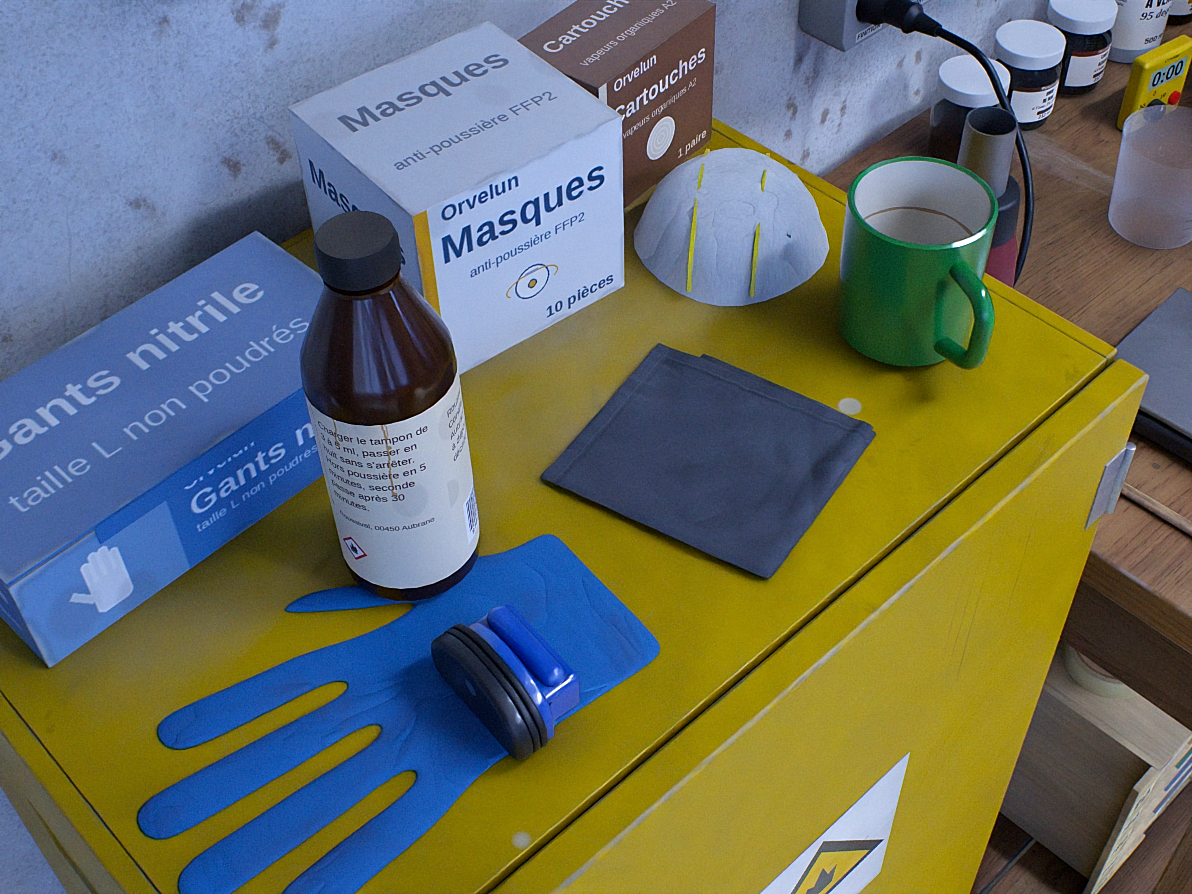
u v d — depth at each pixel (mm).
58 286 874
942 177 845
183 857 661
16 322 866
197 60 857
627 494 793
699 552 772
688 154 998
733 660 727
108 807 679
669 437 821
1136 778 1447
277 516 795
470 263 815
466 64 860
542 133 813
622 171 851
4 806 1084
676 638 736
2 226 825
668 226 903
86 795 683
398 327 643
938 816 1078
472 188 783
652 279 918
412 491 692
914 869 1118
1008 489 799
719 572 763
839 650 734
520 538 781
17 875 1137
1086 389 849
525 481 808
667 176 925
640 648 729
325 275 627
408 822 668
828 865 936
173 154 881
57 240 856
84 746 701
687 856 741
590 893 676
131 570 739
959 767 1042
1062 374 854
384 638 737
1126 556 1068
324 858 658
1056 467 823
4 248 834
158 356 782
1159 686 1164
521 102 833
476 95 839
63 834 758
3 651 739
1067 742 1499
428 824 668
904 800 983
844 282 847
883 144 1406
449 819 672
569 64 894
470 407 847
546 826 668
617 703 711
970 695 957
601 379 860
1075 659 1474
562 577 760
